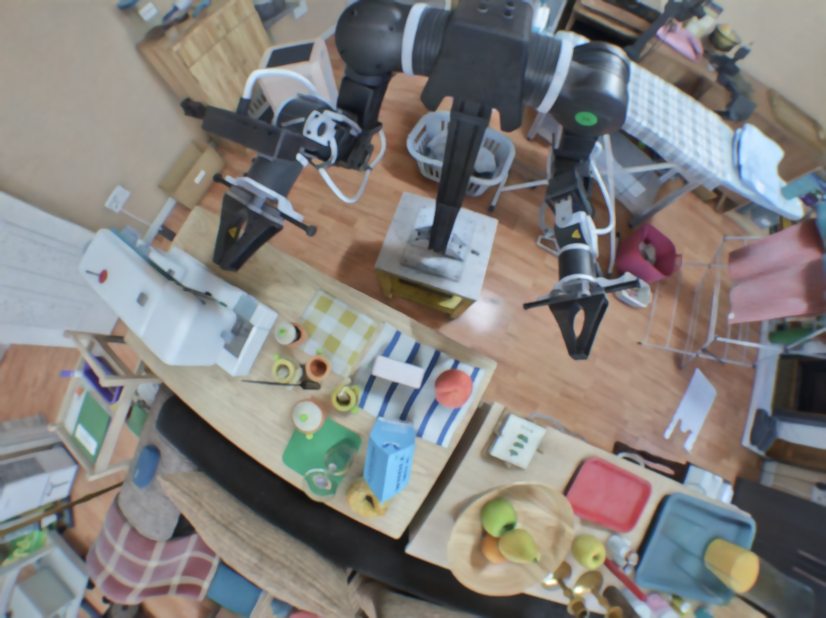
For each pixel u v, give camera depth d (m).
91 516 1.142
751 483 1.002
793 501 0.777
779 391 1.157
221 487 0.597
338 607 0.424
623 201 1.400
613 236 1.269
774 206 0.528
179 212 1.580
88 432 0.620
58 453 1.152
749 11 0.740
